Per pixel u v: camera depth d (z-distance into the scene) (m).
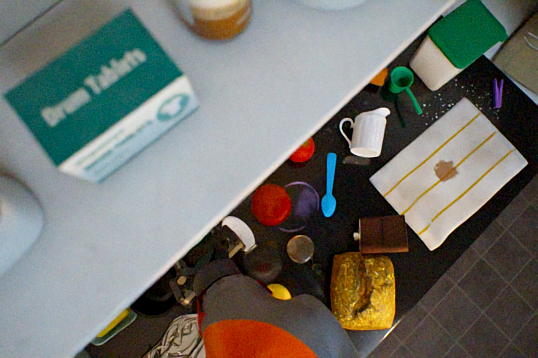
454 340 1.627
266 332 0.337
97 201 0.254
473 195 0.794
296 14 0.282
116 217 0.253
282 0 0.283
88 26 0.274
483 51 0.715
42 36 0.272
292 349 0.327
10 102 0.207
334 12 0.284
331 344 0.359
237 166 0.262
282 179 0.792
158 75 0.213
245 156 0.263
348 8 0.285
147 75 0.213
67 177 0.256
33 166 0.256
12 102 0.207
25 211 0.228
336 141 0.810
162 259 0.250
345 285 0.690
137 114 0.212
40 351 0.238
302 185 0.792
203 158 0.262
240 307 0.381
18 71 0.267
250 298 0.395
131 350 0.727
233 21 0.252
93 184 0.256
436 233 0.767
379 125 0.746
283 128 0.267
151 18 0.277
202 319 0.414
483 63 0.853
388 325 0.702
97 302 0.244
